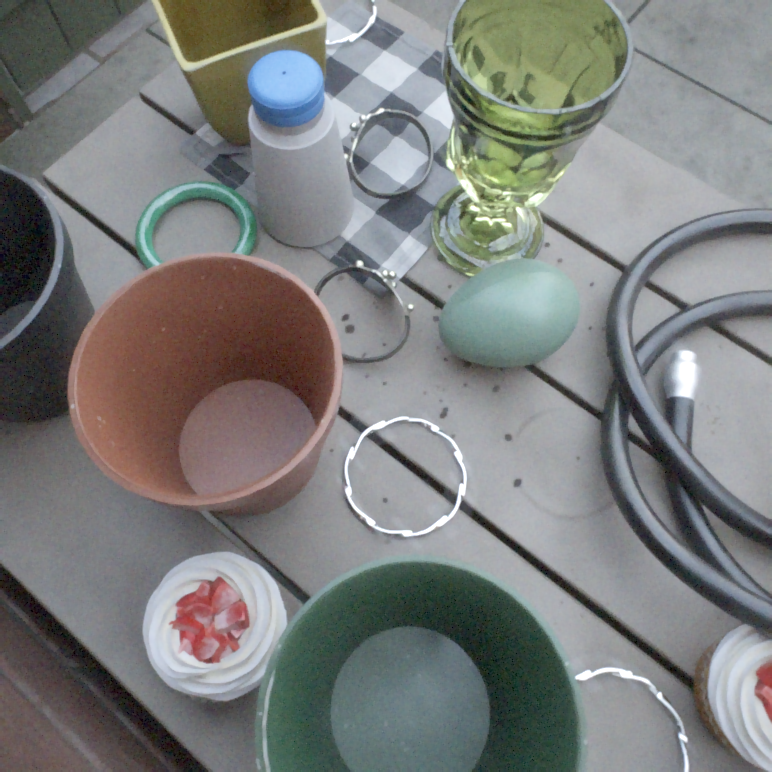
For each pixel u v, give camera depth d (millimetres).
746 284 433
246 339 376
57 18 1370
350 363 417
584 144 474
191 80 394
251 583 327
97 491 391
